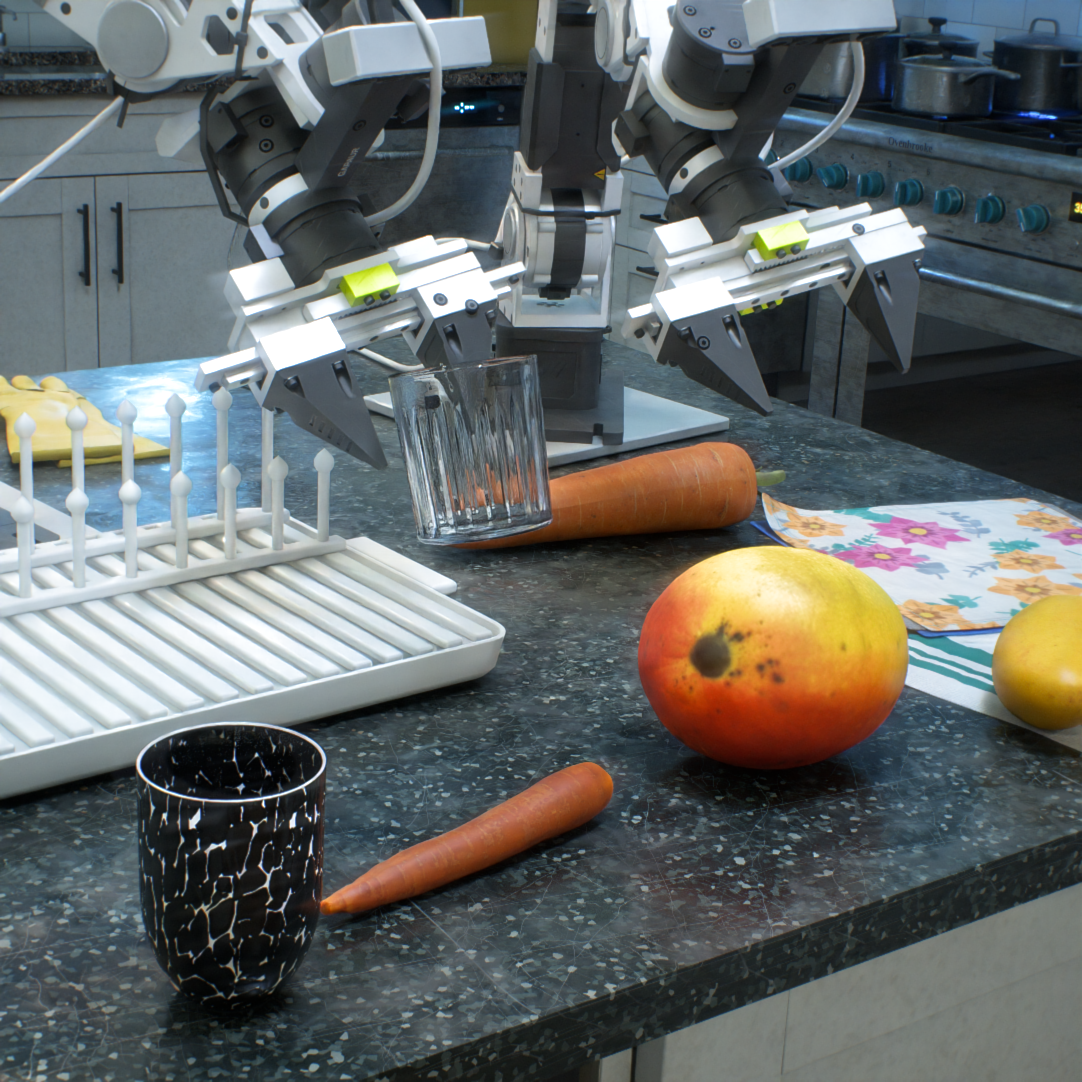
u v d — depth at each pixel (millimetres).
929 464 1579
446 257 1109
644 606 1239
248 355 1045
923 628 1212
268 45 1059
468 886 887
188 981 766
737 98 1156
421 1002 795
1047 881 967
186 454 1503
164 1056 751
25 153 3930
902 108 3974
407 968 819
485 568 1292
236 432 1567
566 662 1145
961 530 1405
